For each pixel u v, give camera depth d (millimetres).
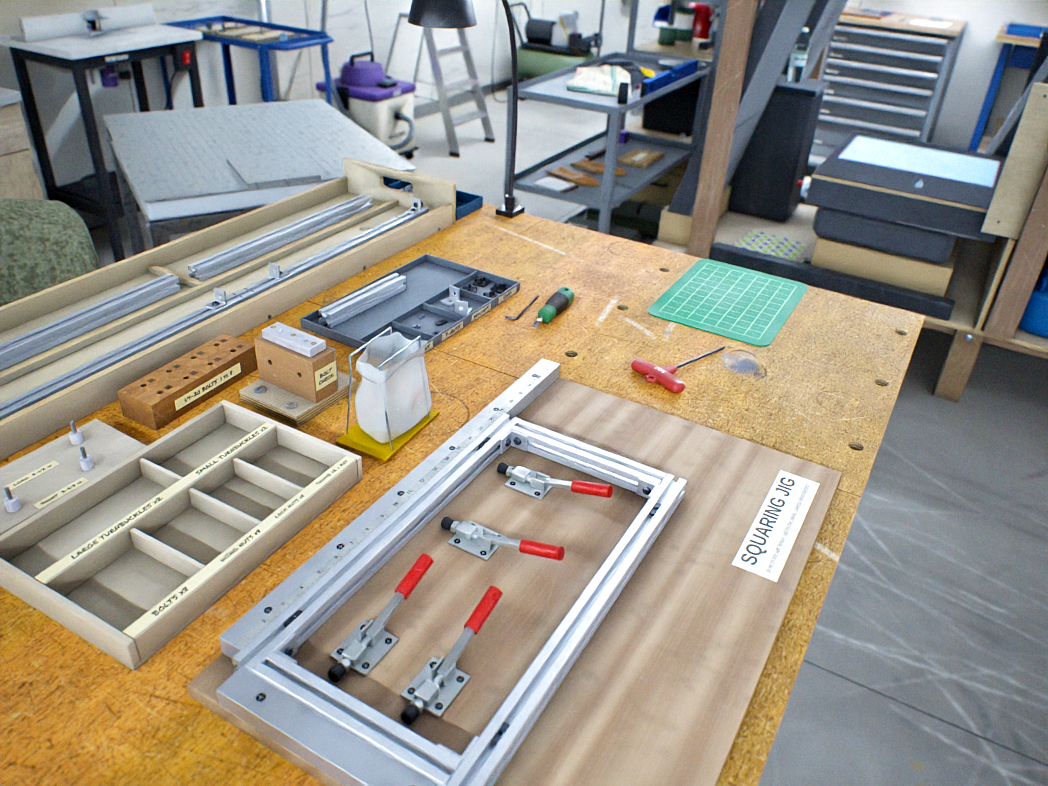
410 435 1094
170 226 2159
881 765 1719
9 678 752
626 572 850
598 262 1625
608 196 3056
